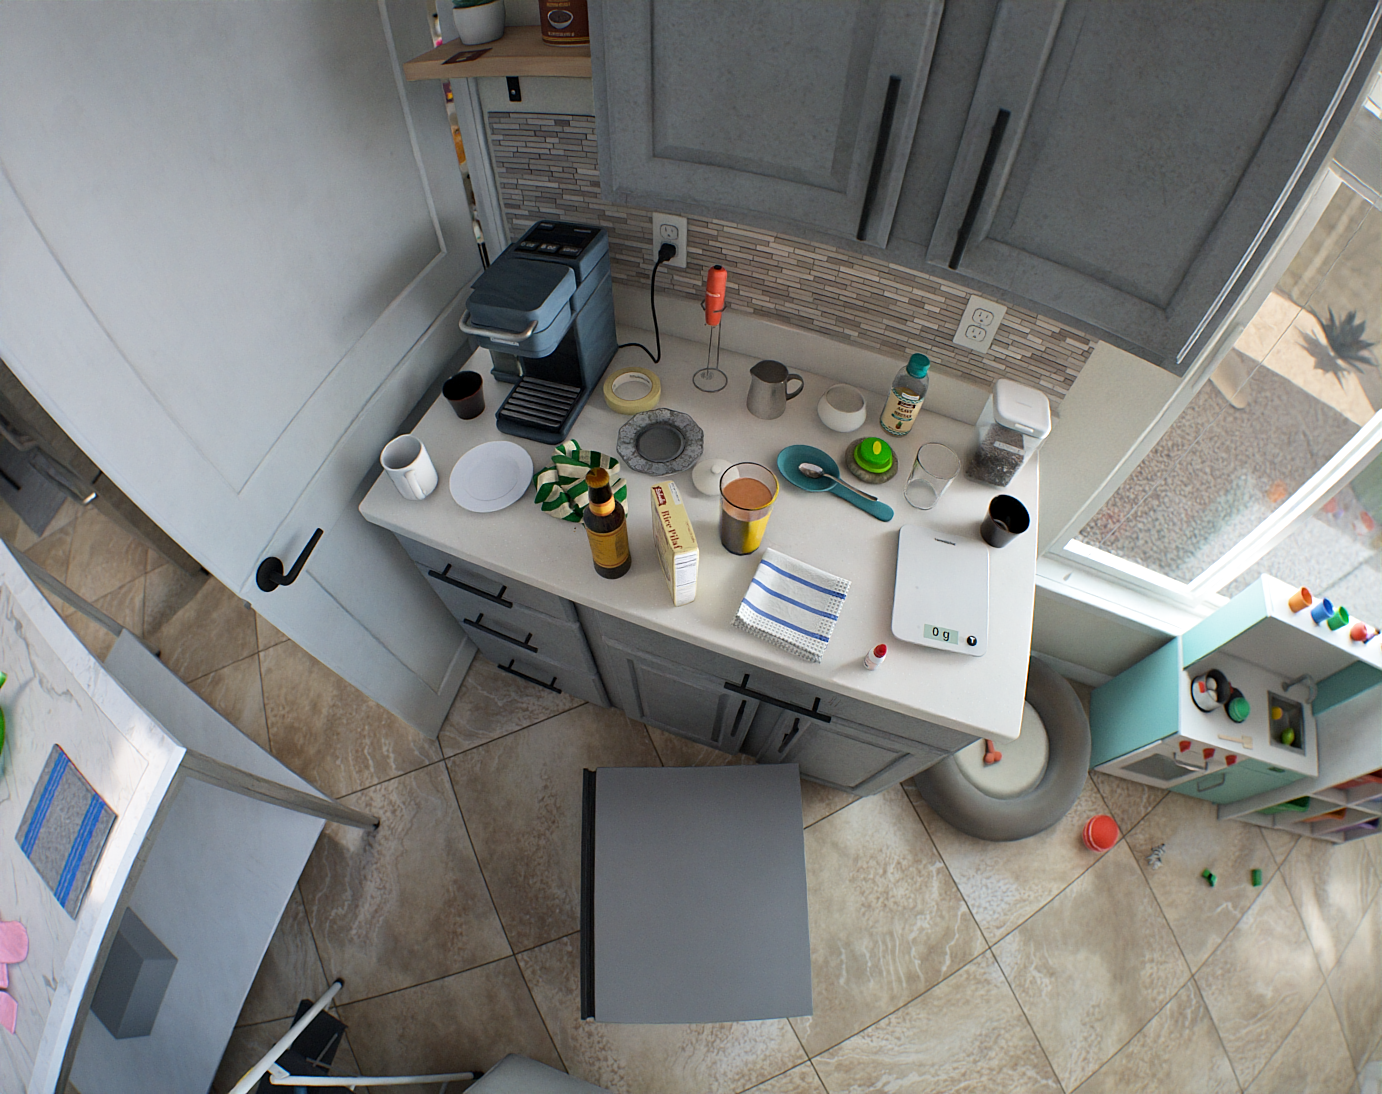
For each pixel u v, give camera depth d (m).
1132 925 1.411
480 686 1.805
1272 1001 1.177
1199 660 1.278
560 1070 1.248
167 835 1.260
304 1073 0.838
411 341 1.119
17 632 0.848
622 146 0.629
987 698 0.886
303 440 0.910
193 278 0.594
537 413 1.108
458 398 1.154
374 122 0.788
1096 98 0.395
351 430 1.032
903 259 0.657
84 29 0.277
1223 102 0.329
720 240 1.047
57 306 0.407
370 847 1.529
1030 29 0.370
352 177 0.802
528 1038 1.290
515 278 0.913
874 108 0.500
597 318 1.079
